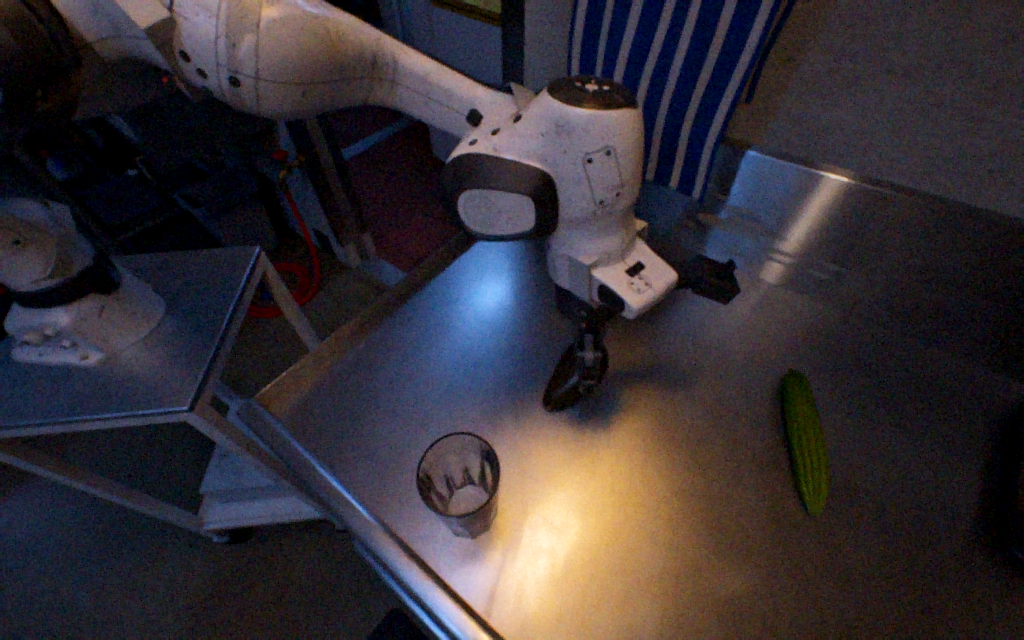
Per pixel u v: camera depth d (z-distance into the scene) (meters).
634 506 0.474
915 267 0.557
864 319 0.642
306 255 2.081
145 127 1.217
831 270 0.626
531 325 0.648
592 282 0.381
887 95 0.490
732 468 0.500
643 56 0.456
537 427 0.538
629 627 0.403
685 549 0.445
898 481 0.486
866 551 0.441
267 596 1.157
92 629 1.117
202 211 1.722
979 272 0.519
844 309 0.651
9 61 0.288
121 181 1.991
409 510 0.476
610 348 0.617
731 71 0.418
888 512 0.465
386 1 2.449
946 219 0.506
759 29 0.382
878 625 0.400
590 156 0.307
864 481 0.487
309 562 1.209
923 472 0.492
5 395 0.631
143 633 1.109
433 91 0.407
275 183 1.927
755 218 0.647
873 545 0.444
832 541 0.447
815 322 0.641
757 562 0.436
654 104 0.481
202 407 0.643
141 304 0.694
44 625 1.124
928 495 0.476
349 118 3.056
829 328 0.633
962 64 0.440
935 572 0.427
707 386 0.572
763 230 0.650
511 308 0.671
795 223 0.615
